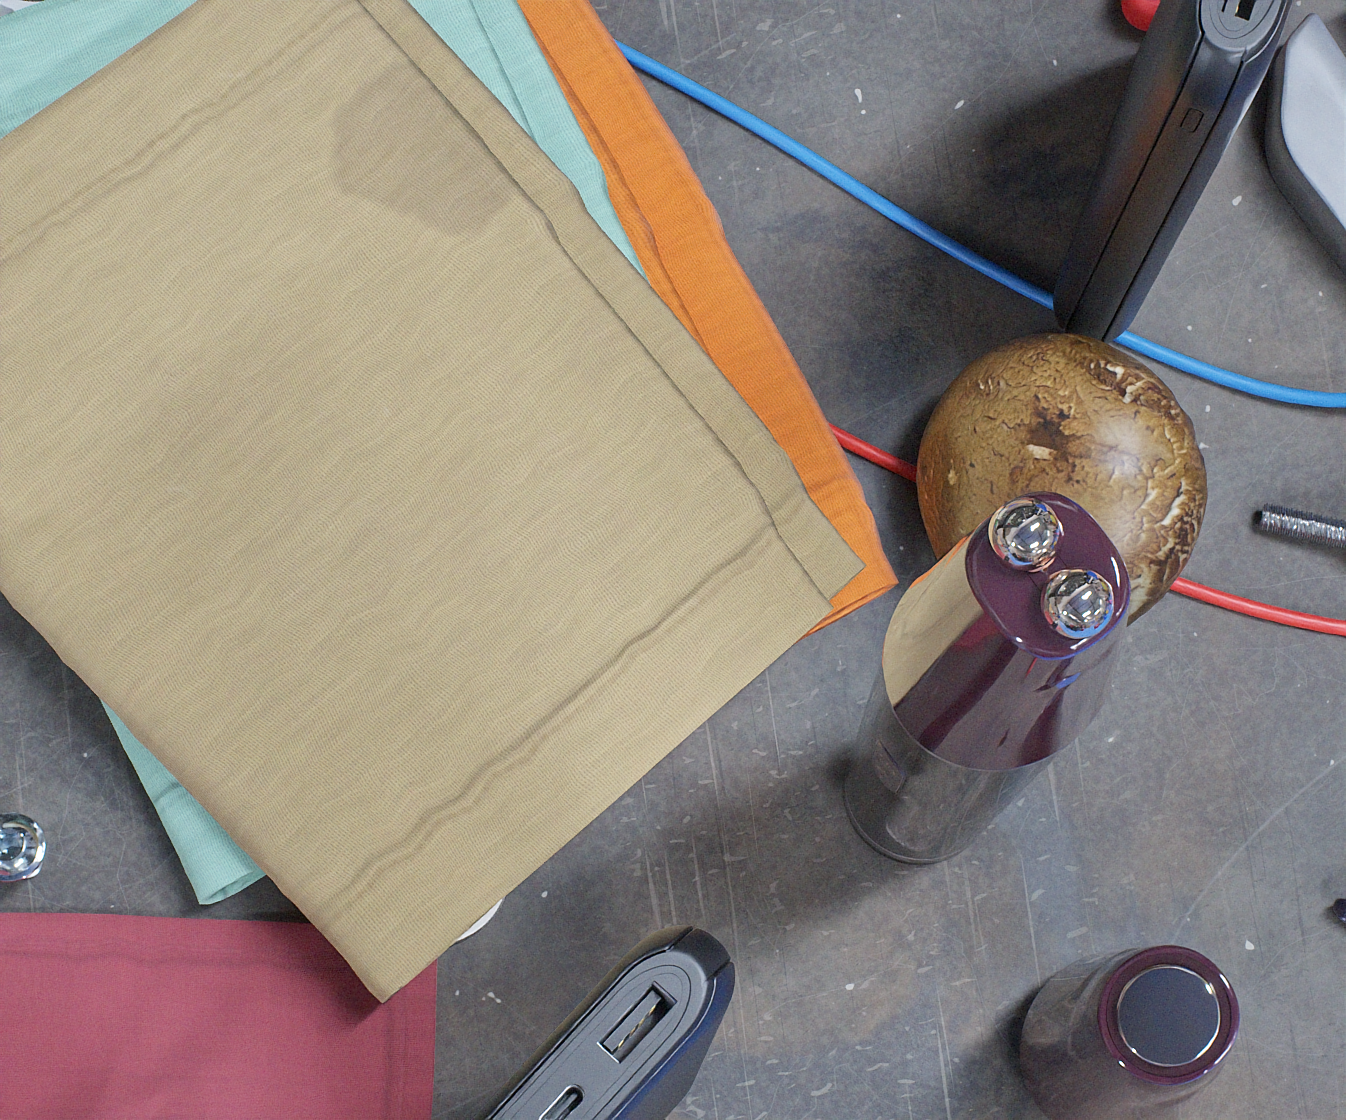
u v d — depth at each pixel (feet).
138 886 2.291
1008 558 1.727
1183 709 2.341
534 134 2.363
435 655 2.248
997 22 2.451
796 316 2.396
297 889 2.206
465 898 2.216
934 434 2.288
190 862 2.255
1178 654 2.350
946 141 2.430
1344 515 2.376
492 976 2.285
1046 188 2.424
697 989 1.791
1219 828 2.323
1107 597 1.717
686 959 1.794
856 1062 2.280
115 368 2.286
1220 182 2.429
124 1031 2.265
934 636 1.827
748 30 2.444
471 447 2.282
